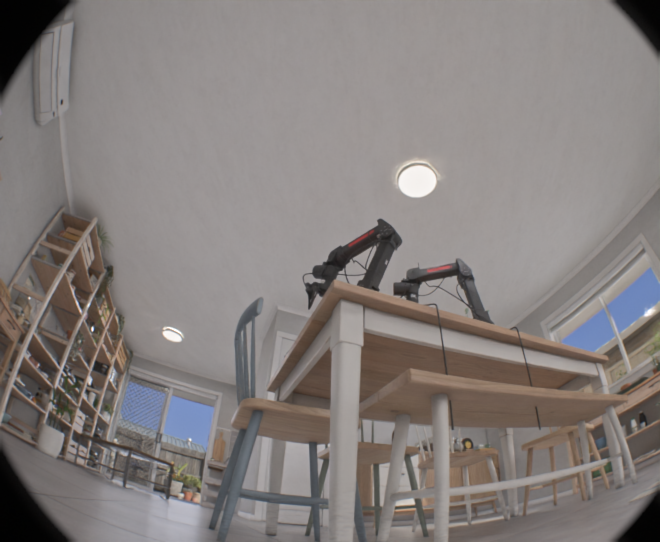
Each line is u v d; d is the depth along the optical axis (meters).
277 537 0.994
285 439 1.203
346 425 0.759
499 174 2.549
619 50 1.492
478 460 1.689
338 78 2.046
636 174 2.304
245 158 2.537
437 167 2.553
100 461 3.719
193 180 2.682
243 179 2.688
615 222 2.783
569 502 1.282
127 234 3.156
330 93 2.133
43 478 0.498
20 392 1.633
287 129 2.351
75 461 2.534
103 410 4.416
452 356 1.262
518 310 3.969
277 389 1.521
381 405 0.850
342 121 2.299
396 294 1.540
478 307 1.394
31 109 1.538
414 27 1.732
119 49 1.707
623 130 2.010
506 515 1.310
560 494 2.431
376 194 2.783
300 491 2.720
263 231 3.122
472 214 2.886
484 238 3.092
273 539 0.894
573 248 3.115
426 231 3.064
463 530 1.173
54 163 2.202
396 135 2.367
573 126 2.106
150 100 2.084
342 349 0.891
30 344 2.058
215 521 0.890
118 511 0.576
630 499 0.477
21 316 2.028
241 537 0.799
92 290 3.034
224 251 3.330
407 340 1.019
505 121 2.185
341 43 1.850
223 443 5.046
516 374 1.421
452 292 3.716
